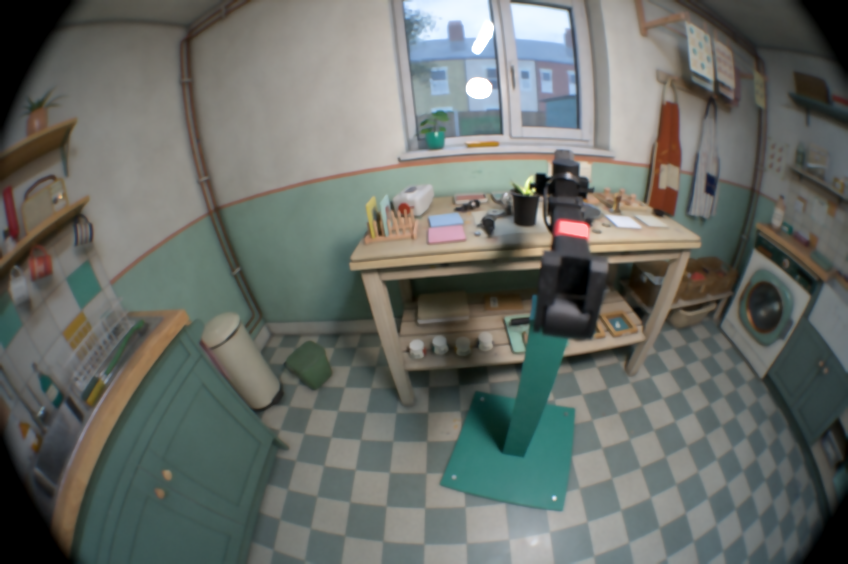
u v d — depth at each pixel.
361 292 1.662
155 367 0.478
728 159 1.021
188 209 1.083
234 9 0.641
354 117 1.114
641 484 0.729
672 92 0.893
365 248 0.874
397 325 1.785
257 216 1.373
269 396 1.298
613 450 0.918
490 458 1.015
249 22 0.733
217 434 0.674
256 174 1.236
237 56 0.840
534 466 0.946
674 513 0.538
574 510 0.739
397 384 1.212
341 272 1.585
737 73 0.553
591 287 0.296
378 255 0.824
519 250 0.804
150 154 0.732
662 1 0.548
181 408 0.542
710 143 0.974
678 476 0.675
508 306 1.444
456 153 1.192
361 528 0.771
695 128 0.977
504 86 1.161
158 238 0.874
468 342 1.183
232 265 1.499
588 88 1.098
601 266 0.287
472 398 1.320
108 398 0.276
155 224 0.846
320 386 1.449
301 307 1.738
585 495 0.781
